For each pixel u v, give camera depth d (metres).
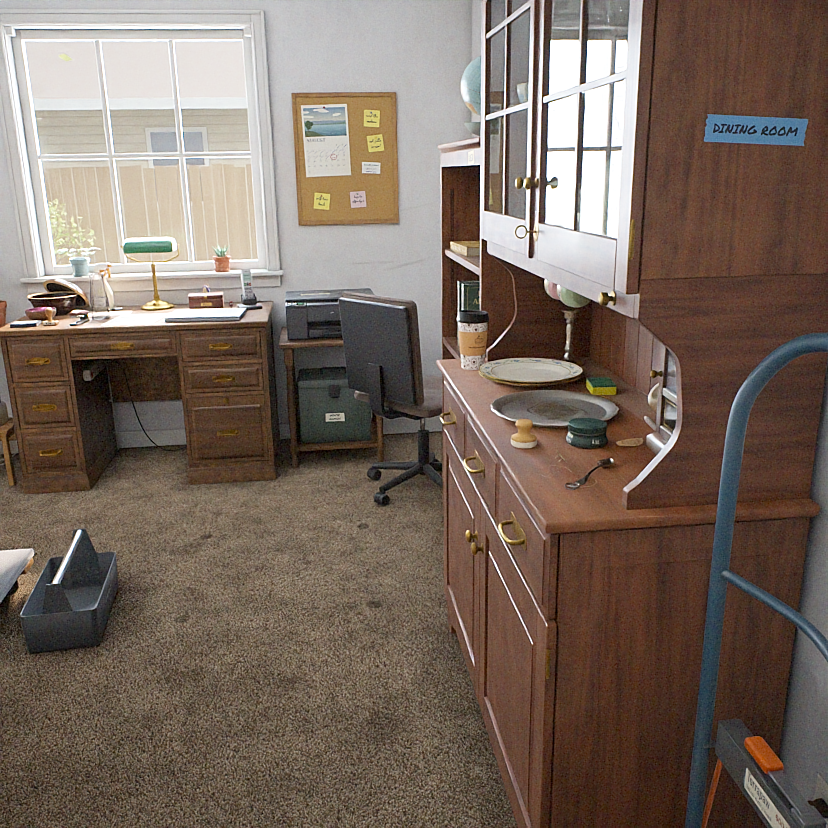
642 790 1.442
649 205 1.162
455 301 3.108
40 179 3.954
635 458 1.525
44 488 3.689
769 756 1.150
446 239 3.038
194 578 2.895
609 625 1.337
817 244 1.208
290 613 2.661
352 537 3.196
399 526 3.287
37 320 3.600
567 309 2.241
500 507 1.636
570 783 1.424
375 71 3.923
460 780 1.917
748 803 1.484
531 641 1.450
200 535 3.243
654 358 1.888
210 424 3.700
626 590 1.322
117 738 2.077
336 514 3.413
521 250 1.789
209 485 3.752
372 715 2.147
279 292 4.166
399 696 2.228
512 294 2.371
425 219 4.149
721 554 1.182
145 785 1.917
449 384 2.136
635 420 1.753
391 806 1.839
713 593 1.203
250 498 3.602
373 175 4.046
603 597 1.322
